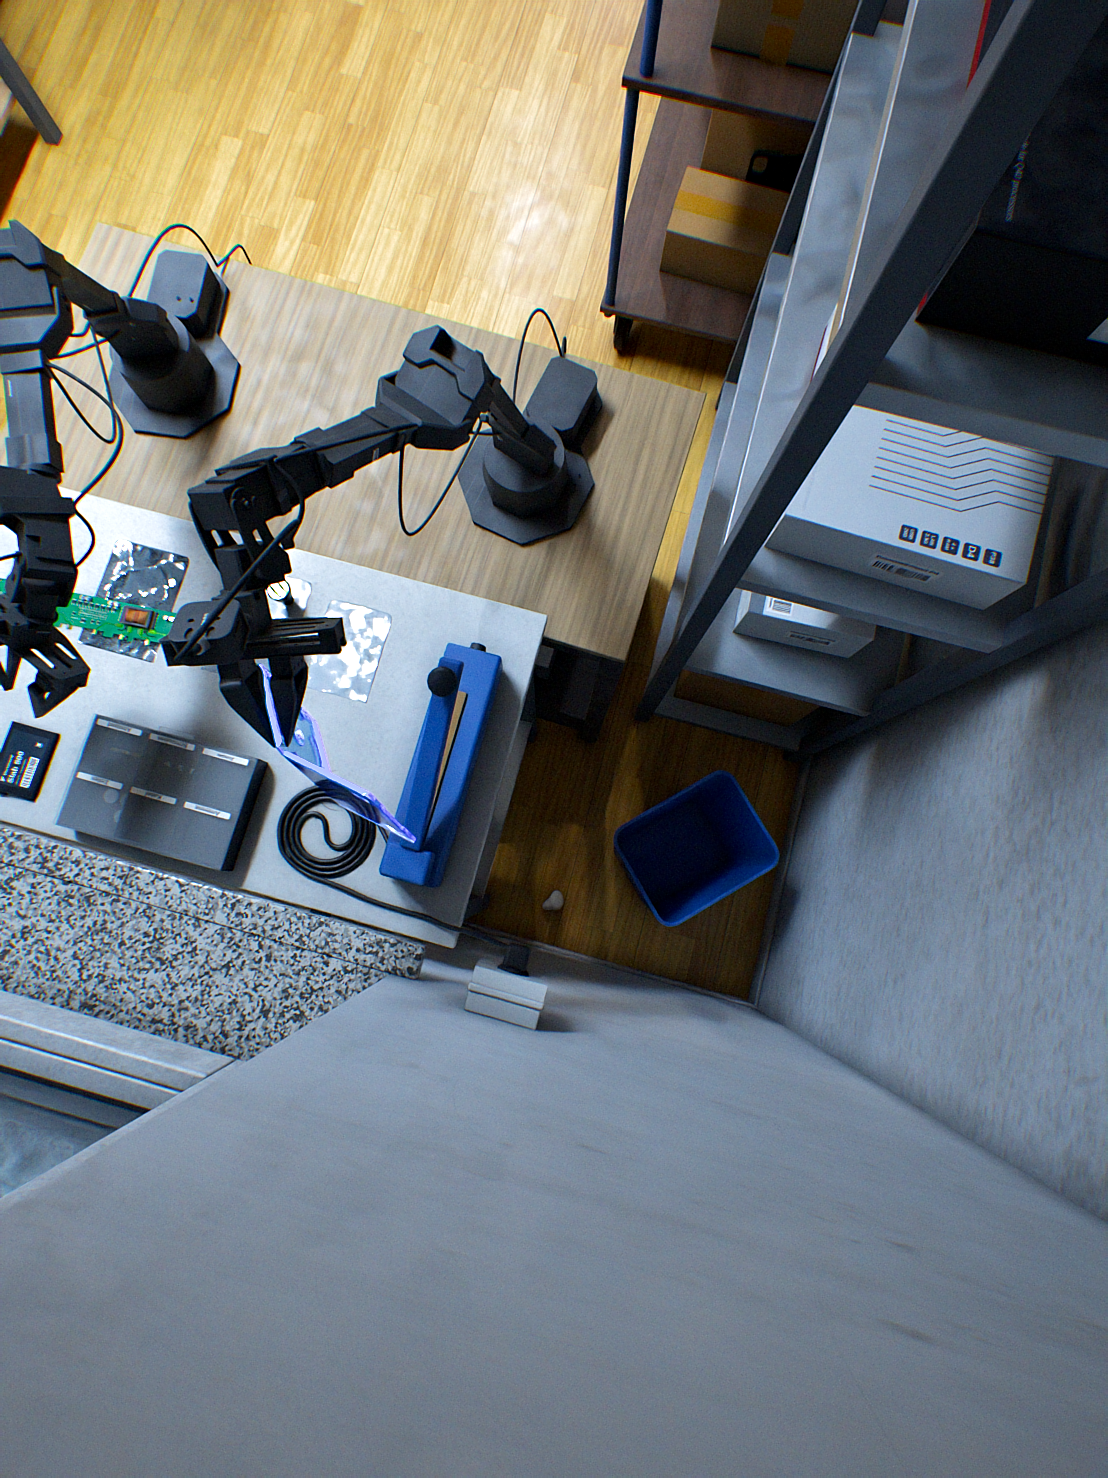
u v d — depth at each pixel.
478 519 1.202
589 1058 0.737
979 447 0.931
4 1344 0.199
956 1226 0.527
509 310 2.085
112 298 1.026
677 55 1.337
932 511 0.918
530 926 1.832
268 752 1.086
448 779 1.017
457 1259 0.303
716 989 1.810
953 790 1.119
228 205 2.135
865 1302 0.367
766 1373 0.283
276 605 1.119
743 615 1.327
